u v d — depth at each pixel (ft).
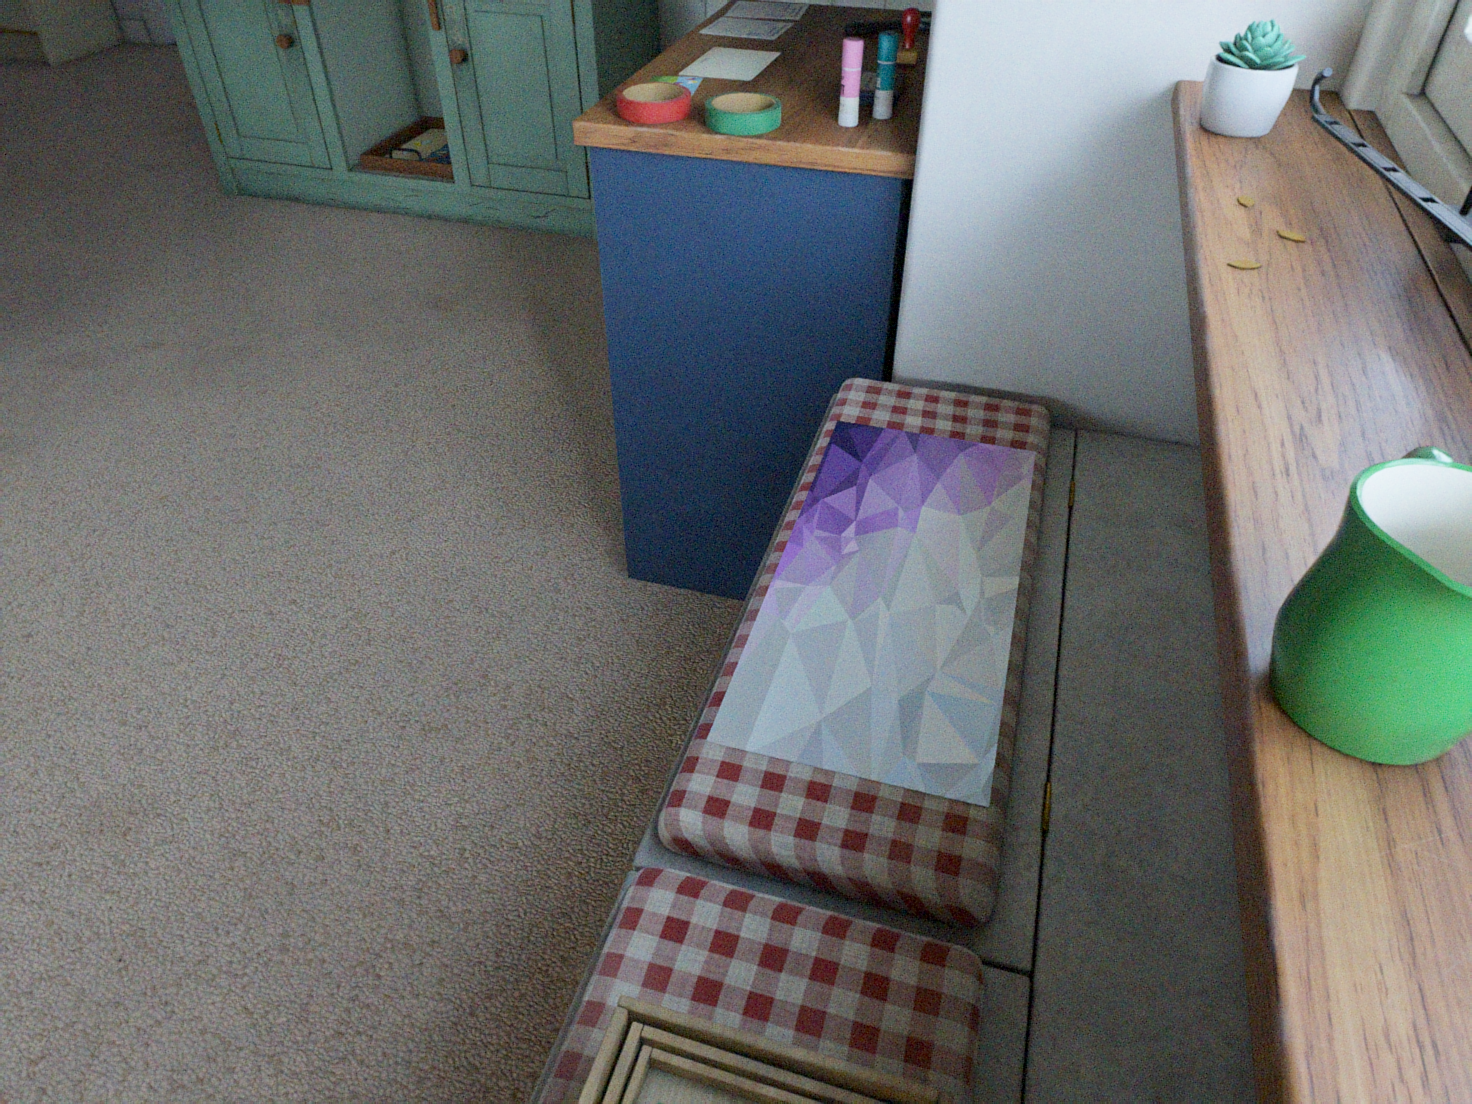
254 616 5.582
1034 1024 2.344
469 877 4.348
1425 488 1.189
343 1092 3.681
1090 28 3.355
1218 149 2.836
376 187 9.737
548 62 8.520
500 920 4.195
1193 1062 2.277
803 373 4.658
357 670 5.271
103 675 5.249
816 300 4.416
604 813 4.594
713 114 4.071
